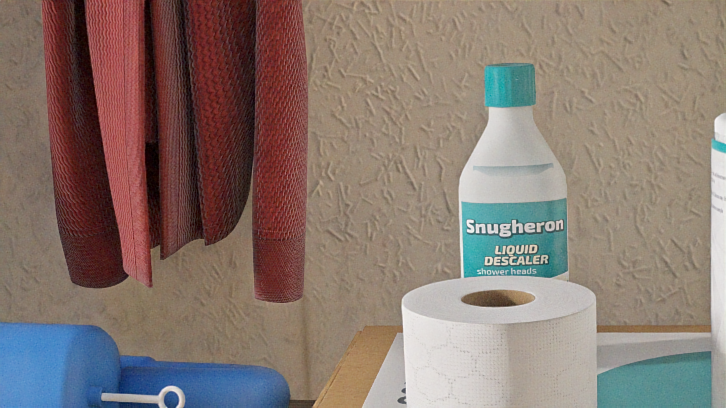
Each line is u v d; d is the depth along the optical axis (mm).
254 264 1060
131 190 1027
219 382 1051
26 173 1214
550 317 751
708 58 1103
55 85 1074
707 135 1114
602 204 1138
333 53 1151
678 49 1106
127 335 1226
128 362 1126
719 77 1104
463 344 752
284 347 1205
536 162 959
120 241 1153
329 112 1160
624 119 1122
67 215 1119
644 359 1001
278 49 1017
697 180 1122
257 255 1052
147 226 1009
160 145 1018
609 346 1038
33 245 1225
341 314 1191
